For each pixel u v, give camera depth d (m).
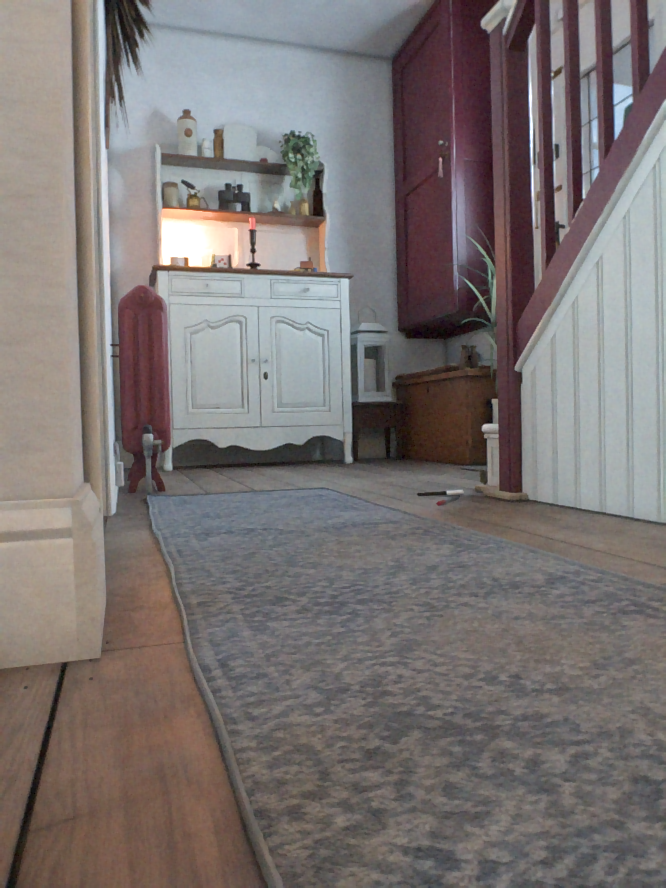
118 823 0.361
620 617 0.698
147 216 3.638
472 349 3.354
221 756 0.434
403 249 3.977
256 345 3.405
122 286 3.608
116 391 3.612
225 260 3.624
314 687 0.533
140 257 3.632
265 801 0.373
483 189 3.442
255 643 0.644
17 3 0.609
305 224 3.826
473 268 3.434
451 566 0.965
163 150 3.615
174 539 1.253
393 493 2.029
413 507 1.685
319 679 0.550
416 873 0.307
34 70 0.616
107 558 1.113
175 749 0.445
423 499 1.850
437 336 4.160
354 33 3.755
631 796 0.365
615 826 0.339
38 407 0.624
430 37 3.561
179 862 0.327
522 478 1.794
